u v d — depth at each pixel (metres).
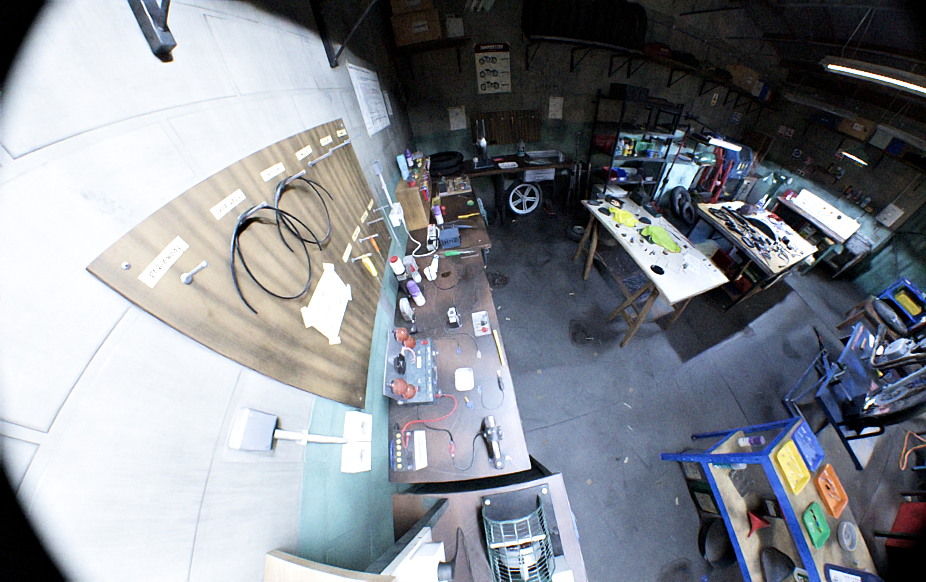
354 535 0.297
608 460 1.033
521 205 3.295
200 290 0.182
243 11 0.161
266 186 0.328
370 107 0.985
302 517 0.214
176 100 0.116
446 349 0.897
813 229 1.636
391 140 1.399
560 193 3.321
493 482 0.653
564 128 2.491
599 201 1.743
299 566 0.117
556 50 1.709
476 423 0.676
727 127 2.289
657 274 1.122
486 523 0.427
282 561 0.115
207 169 0.196
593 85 2.026
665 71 1.767
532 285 2.180
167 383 0.114
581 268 2.263
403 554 0.195
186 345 0.153
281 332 0.338
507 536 0.347
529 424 1.308
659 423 1.106
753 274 1.520
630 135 2.570
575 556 0.334
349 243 0.693
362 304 0.723
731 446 0.595
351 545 0.271
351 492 0.368
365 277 0.784
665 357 1.435
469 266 1.231
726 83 1.474
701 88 1.845
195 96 0.144
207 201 0.196
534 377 1.547
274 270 0.346
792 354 1.003
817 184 1.432
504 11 1.371
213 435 0.149
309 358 0.402
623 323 1.738
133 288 0.090
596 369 1.506
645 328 1.659
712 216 1.620
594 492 0.911
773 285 1.590
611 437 1.135
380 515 0.419
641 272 1.747
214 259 0.210
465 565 0.351
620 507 0.803
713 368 1.241
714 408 1.031
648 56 1.458
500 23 1.470
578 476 1.006
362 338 0.671
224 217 0.230
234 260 0.250
